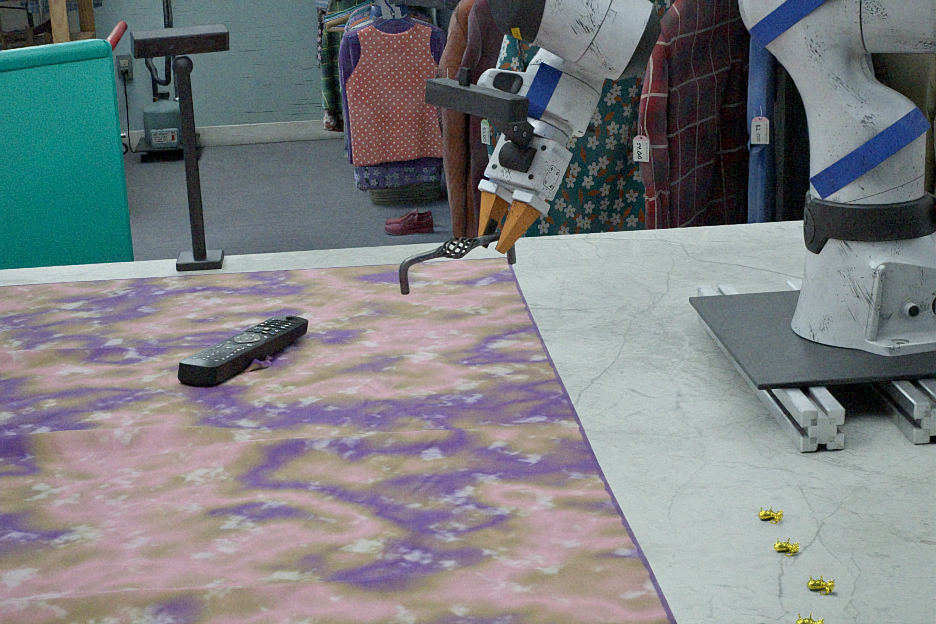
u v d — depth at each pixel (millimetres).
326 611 1182
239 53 7847
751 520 1307
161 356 1784
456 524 1321
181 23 7775
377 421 1559
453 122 3247
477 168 3116
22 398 1667
